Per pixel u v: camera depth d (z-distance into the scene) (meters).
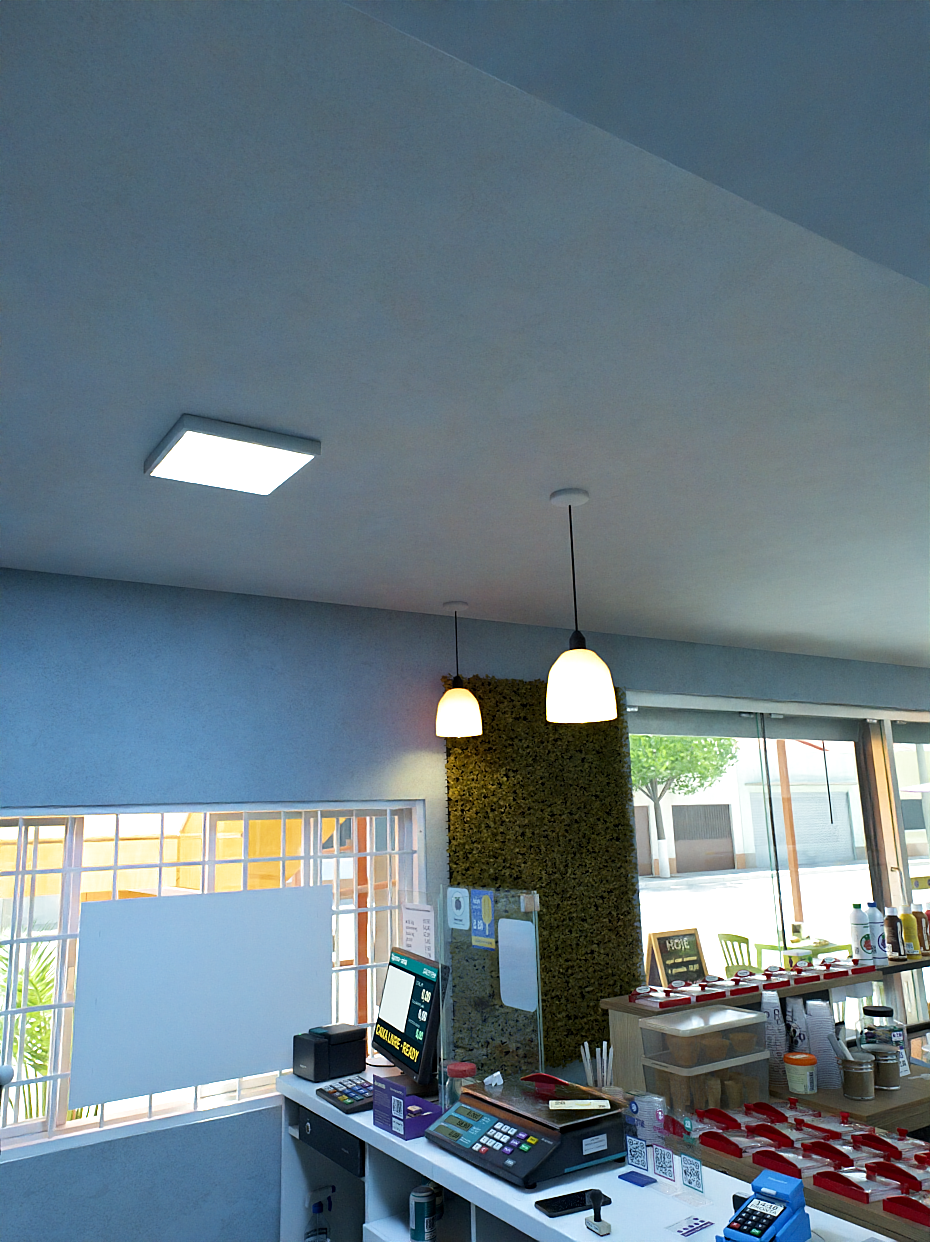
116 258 1.374
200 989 3.023
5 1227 2.617
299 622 3.443
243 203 1.262
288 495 2.370
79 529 2.588
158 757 3.076
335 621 3.525
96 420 1.909
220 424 1.922
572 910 3.813
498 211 1.293
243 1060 3.054
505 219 1.311
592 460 2.200
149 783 3.045
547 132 1.149
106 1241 2.741
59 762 2.912
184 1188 2.878
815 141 0.553
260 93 1.076
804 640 4.605
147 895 4.769
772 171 0.577
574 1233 1.834
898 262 0.677
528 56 0.485
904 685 5.459
